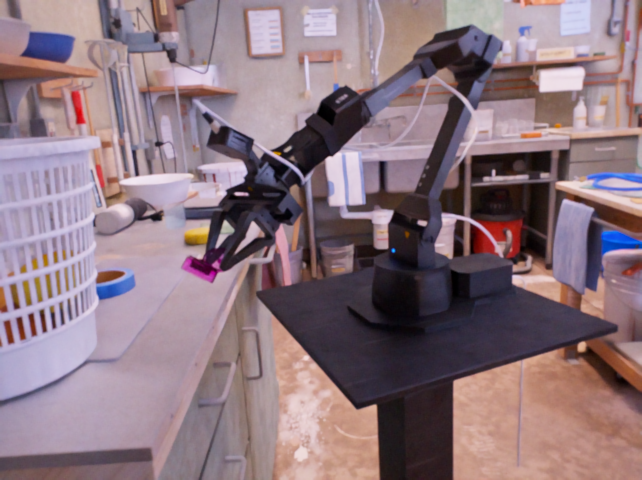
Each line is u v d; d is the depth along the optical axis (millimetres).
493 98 3661
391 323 777
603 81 3606
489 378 2150
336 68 3546
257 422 1285
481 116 3209
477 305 847
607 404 1929
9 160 502
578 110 3440
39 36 1298
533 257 3700
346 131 728
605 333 740
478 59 771
